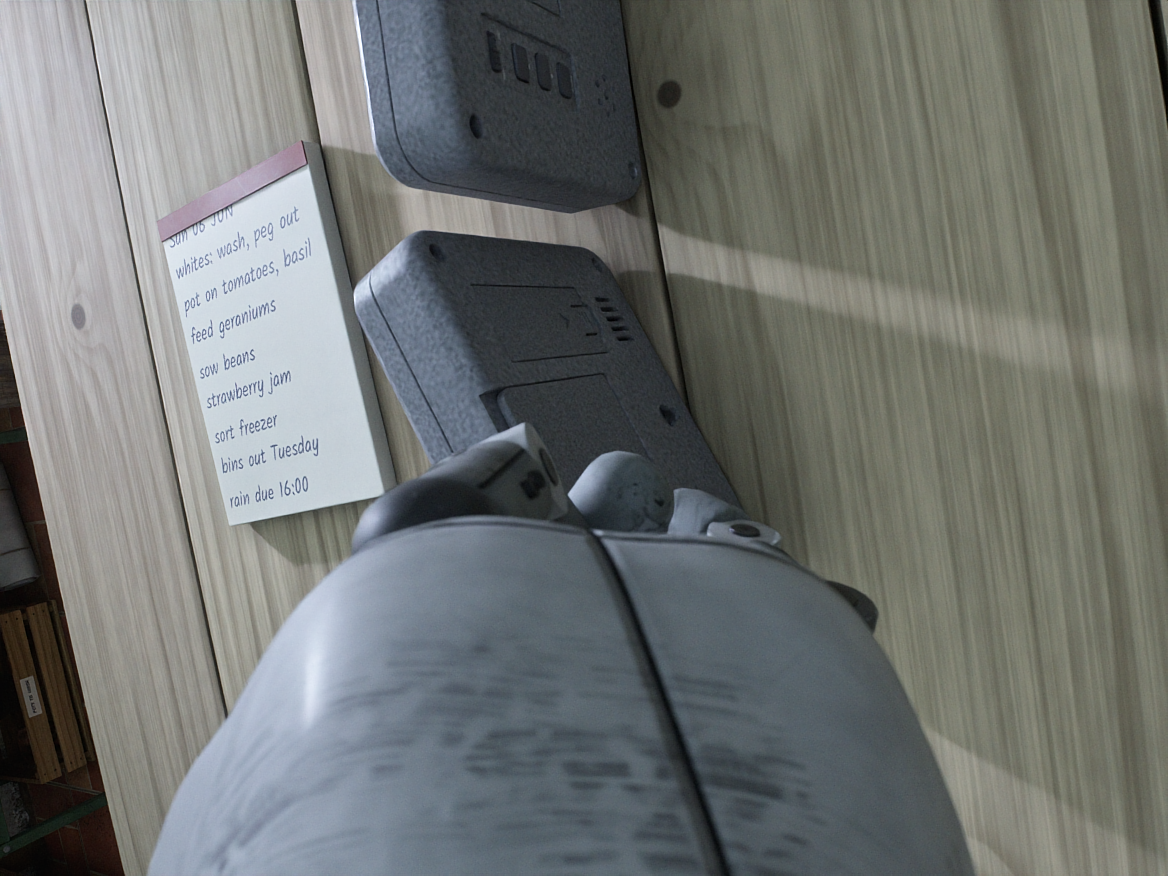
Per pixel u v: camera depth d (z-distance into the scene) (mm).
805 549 273
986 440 241
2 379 1840
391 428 357
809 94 252
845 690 63
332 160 353
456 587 65
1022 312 232
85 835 2133
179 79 396
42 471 509
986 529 244
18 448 2024
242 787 59
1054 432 232
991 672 249
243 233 374
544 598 64
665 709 57
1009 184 229
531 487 102
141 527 463
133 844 518
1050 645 240
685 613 65
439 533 73
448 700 56
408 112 203
